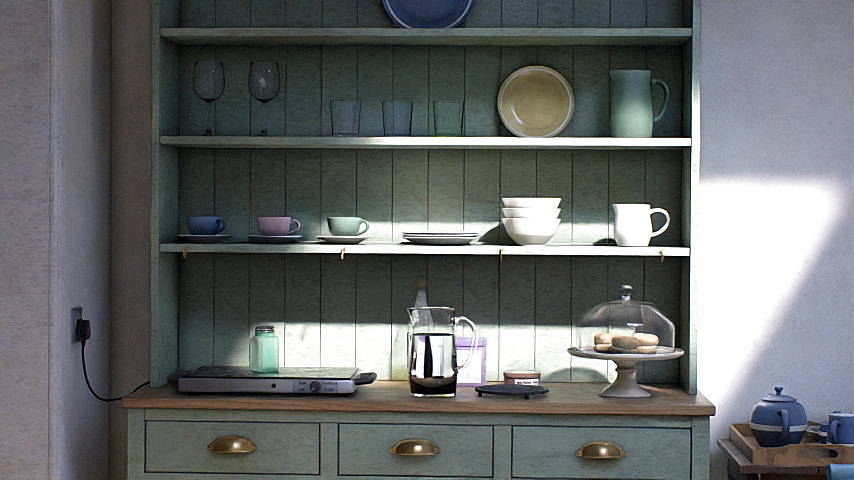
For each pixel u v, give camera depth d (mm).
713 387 4275
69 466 3977
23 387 3789
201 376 3914
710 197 4267
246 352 4309
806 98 4249
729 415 4274
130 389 4365
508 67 4256
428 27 4234
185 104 4307
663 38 4055
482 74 4261
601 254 4017
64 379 3848
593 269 4252
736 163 4262
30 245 3783
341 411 3851
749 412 4271
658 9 4231
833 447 3791
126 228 4358
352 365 4293
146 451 3880
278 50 4291
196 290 4314
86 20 4099
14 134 3781
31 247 3783
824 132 4248
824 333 4256
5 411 3793
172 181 4230
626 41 4131
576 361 4259
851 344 4253
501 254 3992
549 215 4064
